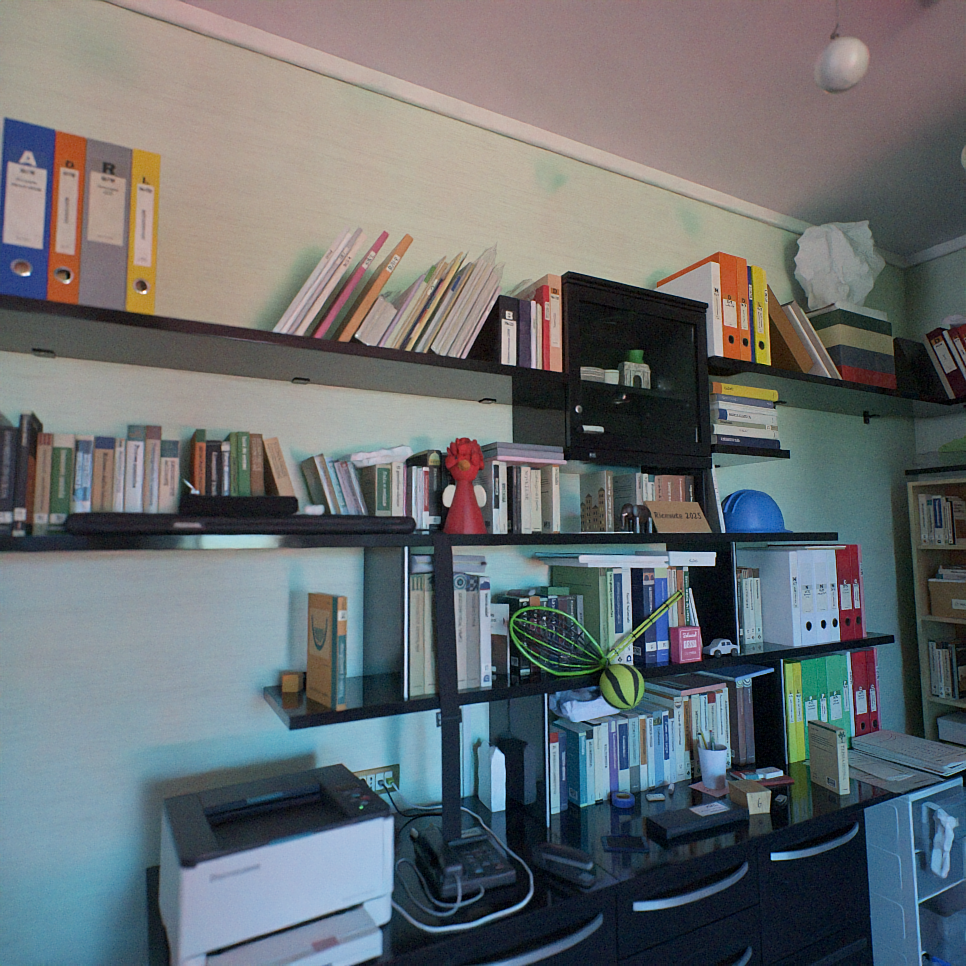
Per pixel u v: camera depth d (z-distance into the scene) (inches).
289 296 68.19
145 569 59.62
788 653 82.13
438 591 59.75
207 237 64.75
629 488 76.85
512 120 82.77
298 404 67.67
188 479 62.01
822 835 67.63
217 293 64.75
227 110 66.77
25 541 45.20
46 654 55.50
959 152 91.37
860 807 69.77
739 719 81.85
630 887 54.40
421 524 65.31
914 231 115.02
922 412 115.70
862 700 90.08
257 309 66.49
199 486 55.81
